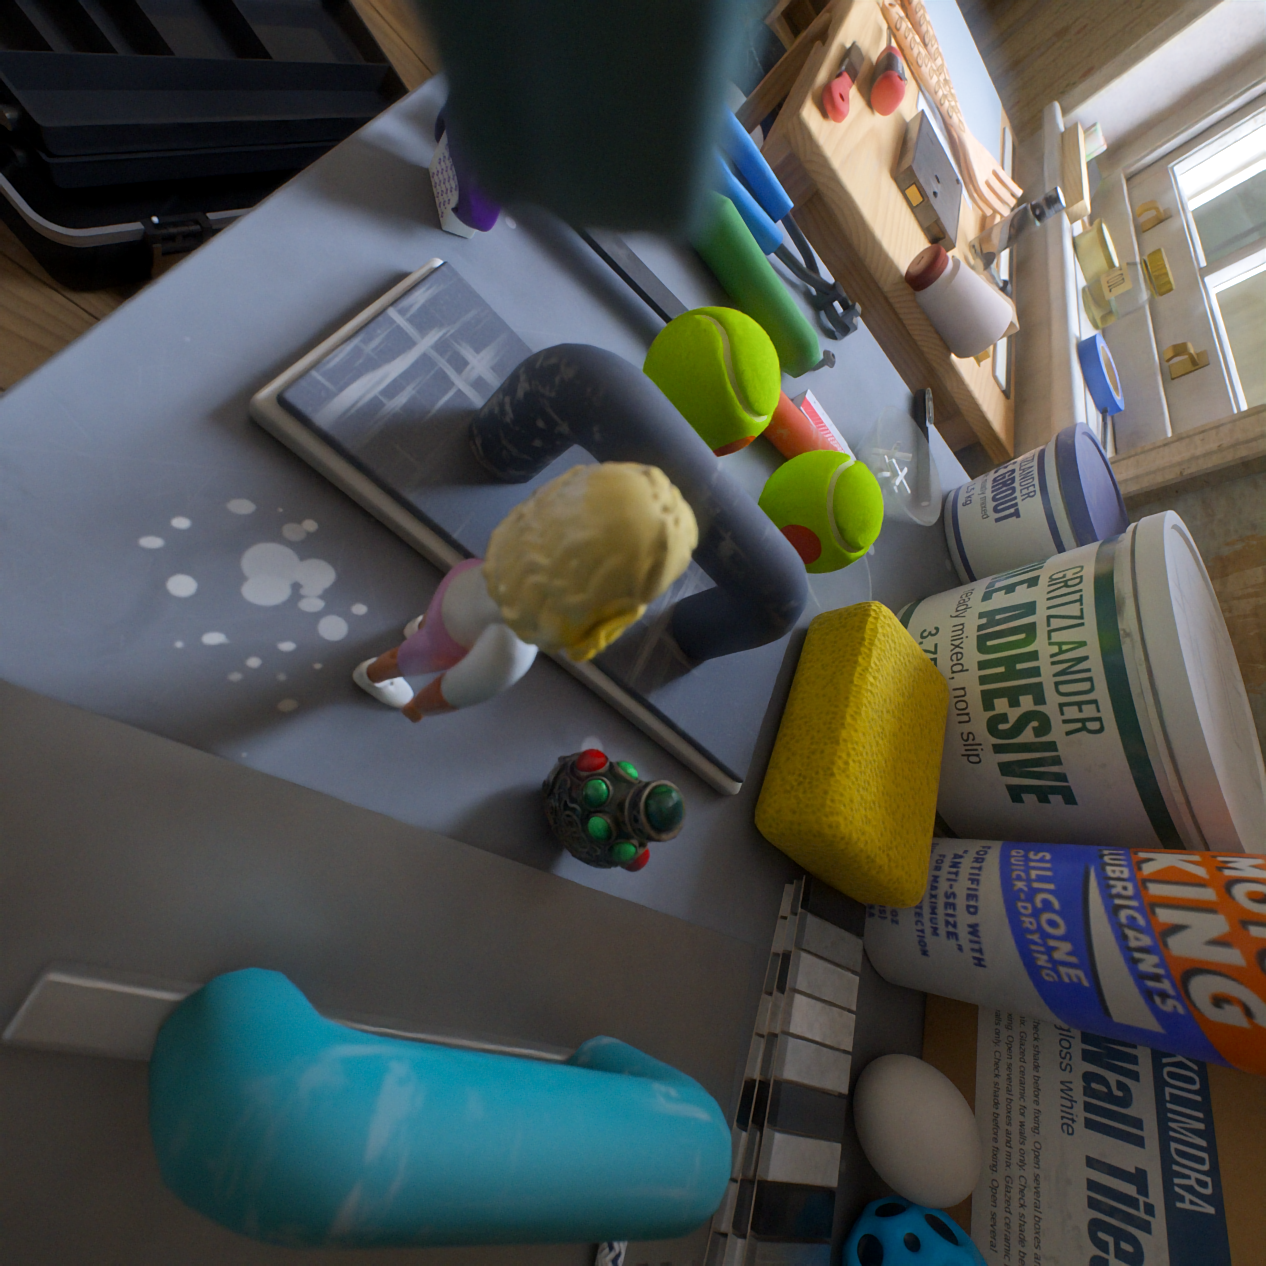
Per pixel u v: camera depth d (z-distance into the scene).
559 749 0.231
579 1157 0.122
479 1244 0.111
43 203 0.777
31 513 0.148
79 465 0.156
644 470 0.102
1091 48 1.214
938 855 0.319
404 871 0.186
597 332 0.292
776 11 1.852
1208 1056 0.230
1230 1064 0.227
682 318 0.263
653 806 0.177
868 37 0.667
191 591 0.166
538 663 0.233
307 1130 0.097
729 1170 0.149
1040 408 0.744
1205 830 0.275
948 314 0.580
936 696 0.337
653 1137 0.135
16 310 0.743
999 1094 0.310
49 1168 0.129
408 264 0.231
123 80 0.688
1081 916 0.255
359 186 0.224
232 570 0.173
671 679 0.253
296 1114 0.098
